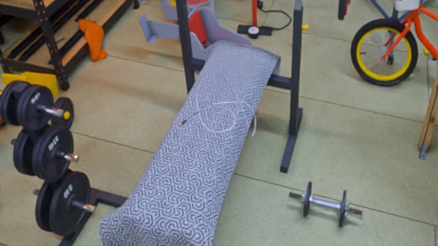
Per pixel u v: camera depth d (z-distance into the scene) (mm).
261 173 2160
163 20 3150
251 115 1879
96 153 2238
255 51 2114
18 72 2700
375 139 2336
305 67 2778
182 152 1646
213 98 1867
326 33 3059
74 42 2695
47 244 1867
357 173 2169
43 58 2588
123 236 1505
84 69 2730
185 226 1417
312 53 2887
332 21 3173
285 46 2940
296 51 2010
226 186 1608
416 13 2344
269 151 2264
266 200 2045
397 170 2186
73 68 2736
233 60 2063
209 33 2878
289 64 2798
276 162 2212
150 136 2328
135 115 2442
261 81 2013
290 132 2289
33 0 2269
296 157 2238
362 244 1889
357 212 1914
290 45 2949
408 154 2263
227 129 1730
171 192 1515
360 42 2535
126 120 2412
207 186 1536
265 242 1889
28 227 1925
